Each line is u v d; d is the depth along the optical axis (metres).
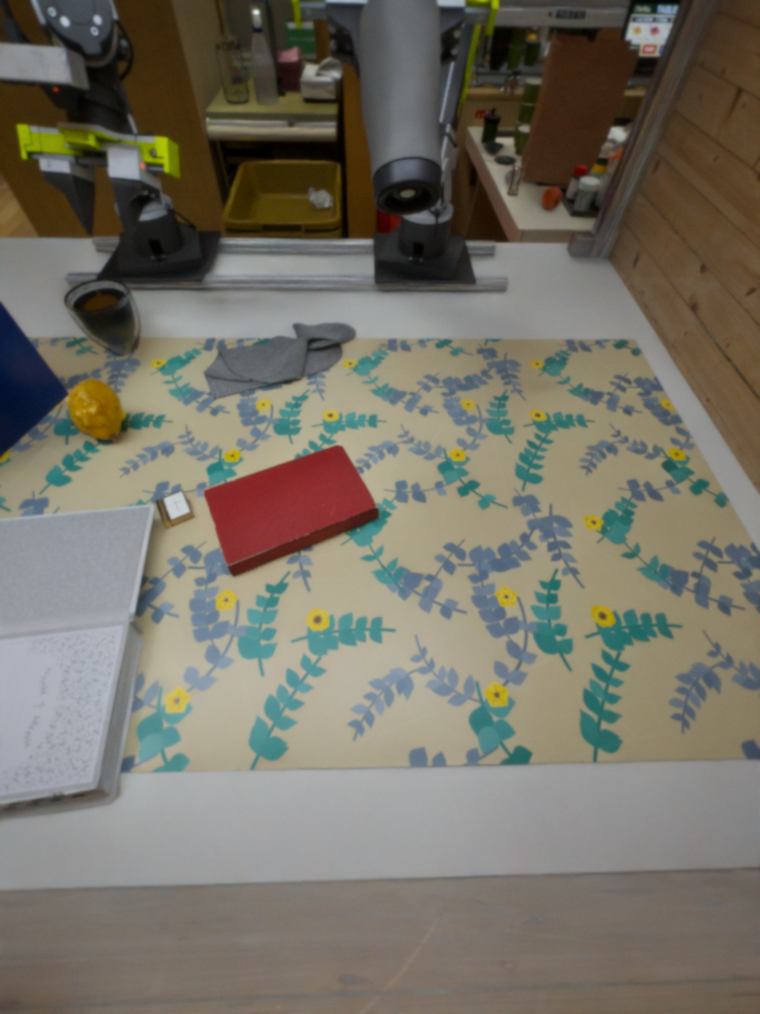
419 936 0.196
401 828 0.351
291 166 1.565
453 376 0.668
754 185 0.557
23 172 1.620
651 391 0.657
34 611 0.416
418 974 0.154
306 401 0.630
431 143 0.353
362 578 0.473
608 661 0.427
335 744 0.382
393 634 0.438
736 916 0.214
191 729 0.386
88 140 0.472
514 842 0.347
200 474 0.550
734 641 0.441
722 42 0.605
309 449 0.577
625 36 1.688
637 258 0.798
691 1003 0.128
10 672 0.385
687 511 0.532
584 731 0.391
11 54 0.405
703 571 0.485
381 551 0.492
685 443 0.597
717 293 0.617
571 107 1.425
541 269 0.864
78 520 0.475
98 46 0.413
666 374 0.685
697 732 0.393
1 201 3.024
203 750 0.377
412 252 0.789
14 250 0.867
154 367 0.667
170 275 0.775
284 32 1.885
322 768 0.373
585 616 0.453
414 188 0.375
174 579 0.468
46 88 0.438
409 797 0.363
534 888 0.290
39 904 0.279
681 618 0.454
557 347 0.715
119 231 1.800
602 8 1.834
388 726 0.391
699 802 0.365
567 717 0.398
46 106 1.473
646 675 0.420
